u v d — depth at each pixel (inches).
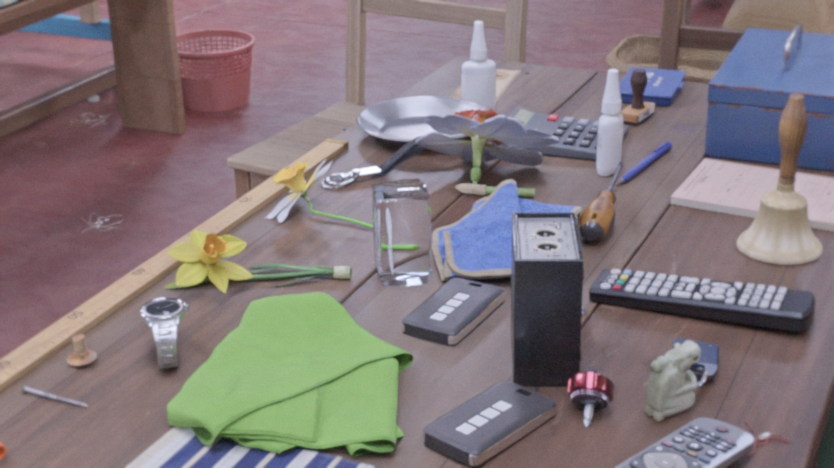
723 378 41.58
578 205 54.93
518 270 39.68
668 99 66.56
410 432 39.12
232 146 149.74
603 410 39.99
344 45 187.87
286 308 45.27
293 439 38.06
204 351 43.97
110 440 39.05
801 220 49.25
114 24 151.48
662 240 51.44
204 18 203.92
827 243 50.83
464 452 37.23
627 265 49.92
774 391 40.79
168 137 153.07
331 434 38.42
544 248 41.19
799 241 49.29
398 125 64.62
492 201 51.83
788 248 49.20
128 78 153.67
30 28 183.74
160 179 140.66
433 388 41.44
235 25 199.57
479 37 64.63
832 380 41.35
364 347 42.79
